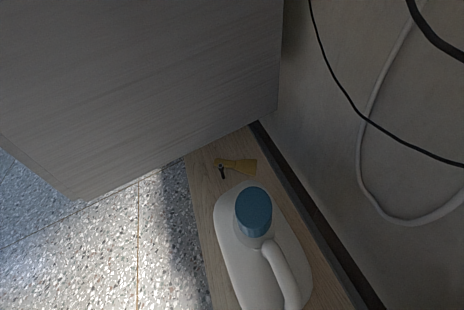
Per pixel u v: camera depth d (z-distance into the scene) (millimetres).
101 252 686
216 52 294
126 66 257
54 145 280
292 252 212
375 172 311
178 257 623
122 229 727
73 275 654
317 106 404
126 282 607
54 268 684
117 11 221
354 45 281
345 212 419
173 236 670
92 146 303
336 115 358
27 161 280
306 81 415
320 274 379
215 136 395
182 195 768
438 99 205
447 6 178
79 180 330
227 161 591
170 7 238
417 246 278
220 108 358
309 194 558
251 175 552
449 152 209
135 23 234
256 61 330
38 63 220
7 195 978
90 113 274
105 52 239
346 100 325
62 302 608
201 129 370
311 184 529
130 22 232
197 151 657
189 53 279
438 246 250
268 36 312
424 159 235
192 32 265
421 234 267
